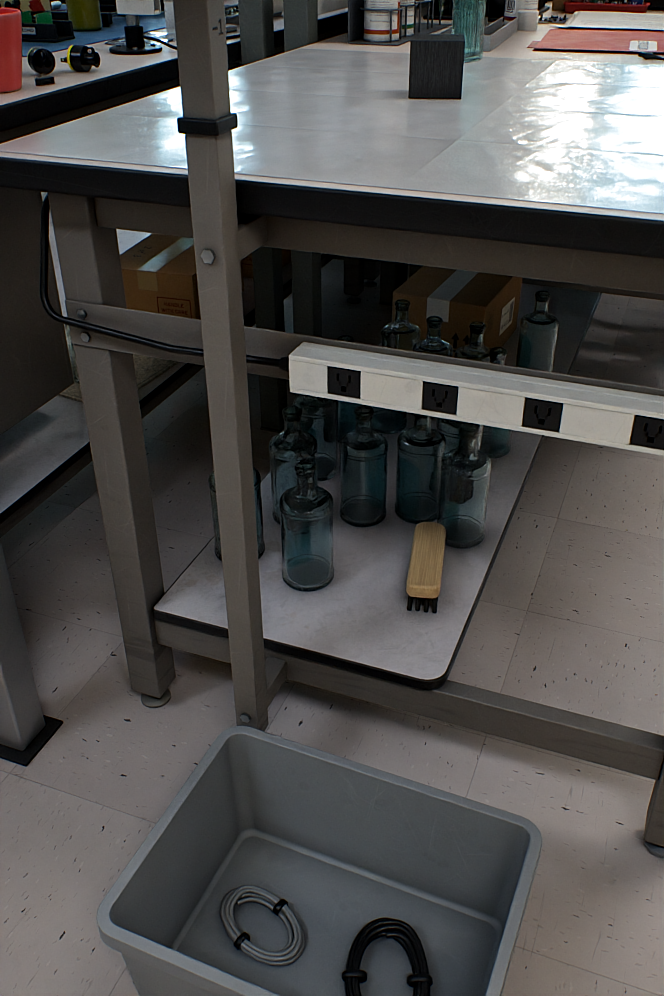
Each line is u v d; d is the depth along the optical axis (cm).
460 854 108.0
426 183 83.6
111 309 104.0
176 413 221.5
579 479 195.4
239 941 106.6
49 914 111.8
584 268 84.2
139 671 136.2
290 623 126.3
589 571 168.6
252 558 106.1
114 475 117.6
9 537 178.4
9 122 119.4
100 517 184.1
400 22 168.4
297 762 112.1
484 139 99.0
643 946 108.1
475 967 105.6
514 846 103.9
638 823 122.5
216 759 111.1
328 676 123.9
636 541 176.4
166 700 140.9
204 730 136.6
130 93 153.4
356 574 135.4
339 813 113.2
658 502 187.8
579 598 162.1
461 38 117.1
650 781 128.3
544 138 99.3
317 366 93.5
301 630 125.1
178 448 207.3
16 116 120.4
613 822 122.6
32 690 131.6
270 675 122.8
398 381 91.0
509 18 186.2
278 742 112.3
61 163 91.4
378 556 139.1
